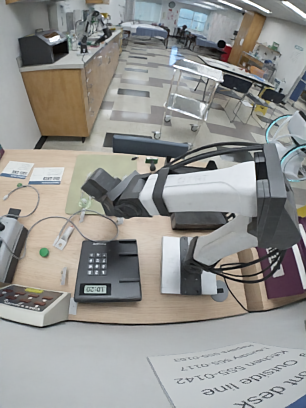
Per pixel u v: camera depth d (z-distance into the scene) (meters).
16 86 1.159
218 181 0.217
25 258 0.502
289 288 0.402
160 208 0.282
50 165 0.732
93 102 1.835
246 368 0.110
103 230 0.596
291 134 1.728
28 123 1.480
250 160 2.154
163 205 0.272
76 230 0.583
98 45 1.587
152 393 0.094
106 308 0.460
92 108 1.830
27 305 0.306
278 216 0.171
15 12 0.766
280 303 0.467
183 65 1.438
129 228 0.613
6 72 0.982
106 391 0.094
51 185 0.673
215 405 0.065
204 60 2.472
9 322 0.271
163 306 0.481
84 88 1.416
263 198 0.164
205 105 1.919
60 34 1.164
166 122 2.369
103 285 0.441
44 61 1.126
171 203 0.273
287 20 2.945
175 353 0.196
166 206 0.283
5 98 1.066
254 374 0.094
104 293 0.424
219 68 2.337
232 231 0.289
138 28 5.342
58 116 1.593
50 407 0.060
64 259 0.523
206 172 0.244
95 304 0.462
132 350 0.214
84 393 0.087
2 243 0.420
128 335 0.320
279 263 0.240
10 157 0.735
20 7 0.783
